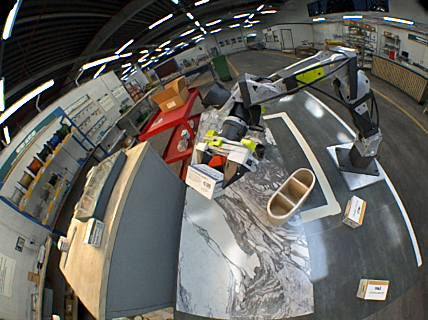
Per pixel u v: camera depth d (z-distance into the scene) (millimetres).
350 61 113
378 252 174
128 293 256
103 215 346
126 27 3671
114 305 190
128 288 266
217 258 379
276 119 693
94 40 2660
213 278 340
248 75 264
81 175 1913
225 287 312
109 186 404
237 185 523
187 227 482
